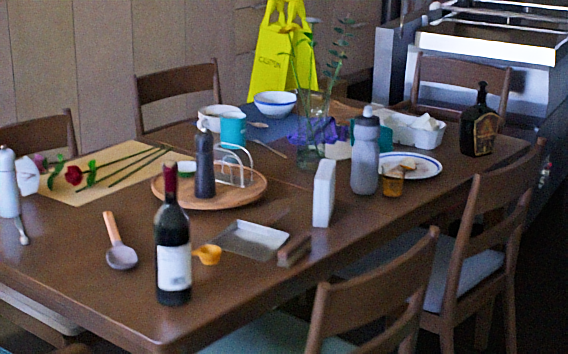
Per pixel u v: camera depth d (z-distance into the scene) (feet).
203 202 7.369
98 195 7.718
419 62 11.555
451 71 11.414
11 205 7.213
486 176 7.518
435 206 8.344
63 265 6.486
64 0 13.615
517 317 10.827
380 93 12.345
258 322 7.648
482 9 13.394
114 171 8.262
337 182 8.128
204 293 6.139
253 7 17.006
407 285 6.129
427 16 12.635
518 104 11.445
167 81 10.608
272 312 7.834
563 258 12.365
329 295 5.565
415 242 9.136
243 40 17.014
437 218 10.295
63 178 8.072
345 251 6.913
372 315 5.896
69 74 14.028
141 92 10.283
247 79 17.382
